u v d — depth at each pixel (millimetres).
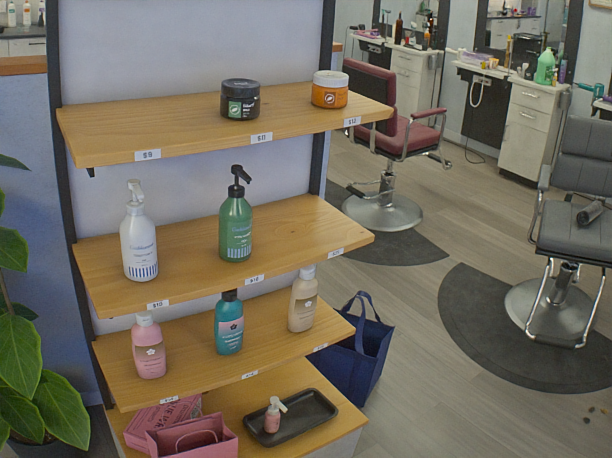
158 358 822
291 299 1006
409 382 1646
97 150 655
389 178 3119
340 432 947
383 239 2838
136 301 721
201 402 1016
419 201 3350
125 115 809
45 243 1276
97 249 858
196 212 1019
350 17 5901
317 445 904
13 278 1231
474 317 2028
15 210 1216
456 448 1237
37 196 1247
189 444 827
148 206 957
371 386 1547
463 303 2153
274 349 956
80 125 743
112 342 923
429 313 2113
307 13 1074
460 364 1717
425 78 4550
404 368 1737
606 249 1654
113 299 717
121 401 749
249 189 1080
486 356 1732
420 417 1434
